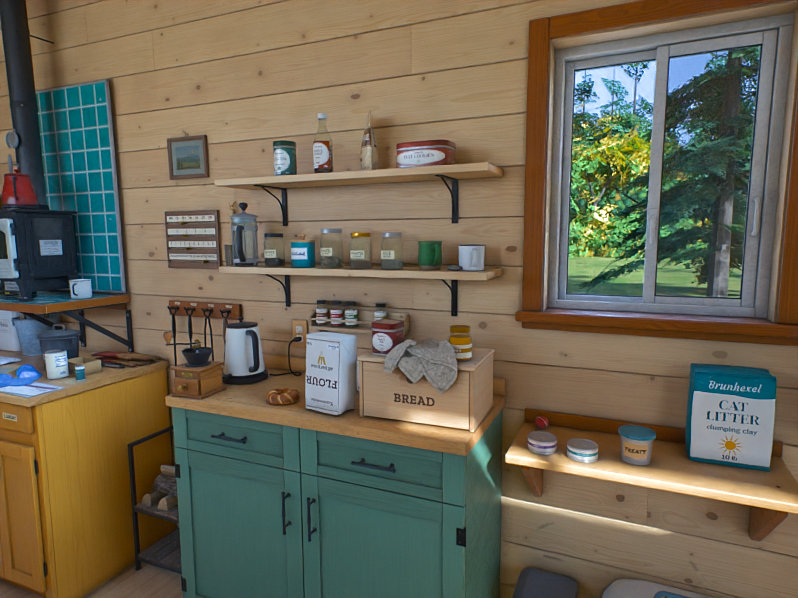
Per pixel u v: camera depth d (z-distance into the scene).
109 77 2.436
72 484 2.104
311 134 2.046
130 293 2.554
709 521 1.628
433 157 1.653
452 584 1.496
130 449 2.263
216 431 1.810
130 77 2.383
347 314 2.000
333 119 1.991
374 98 1.913
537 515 1.849
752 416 1.424
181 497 1.907
